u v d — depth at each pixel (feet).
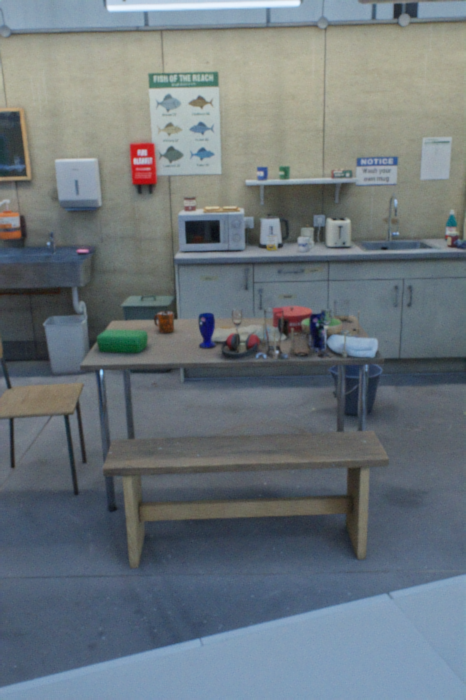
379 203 16.087
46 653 7.220
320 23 14.806
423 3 15.490
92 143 15.713
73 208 15.906
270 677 3.582
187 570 8.566
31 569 8.674
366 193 16.019
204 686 3.535
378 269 14.635
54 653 7.216
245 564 8.658
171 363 9.131
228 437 8.943
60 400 10.477
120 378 15.853
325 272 14.661
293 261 14.593
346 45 15.056
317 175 15.900
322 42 15.039
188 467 8.188
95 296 16.810
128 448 8.690
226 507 8.795
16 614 7.840
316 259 14.445
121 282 16.699
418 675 3.567
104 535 9.393
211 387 15.101
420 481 10.671
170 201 16.830
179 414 13.608
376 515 9.725
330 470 11.102
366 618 4.014
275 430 12.722
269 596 8.033
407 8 14.866
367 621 3.988
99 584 8.337
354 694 3.454
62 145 15.731
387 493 10.329
